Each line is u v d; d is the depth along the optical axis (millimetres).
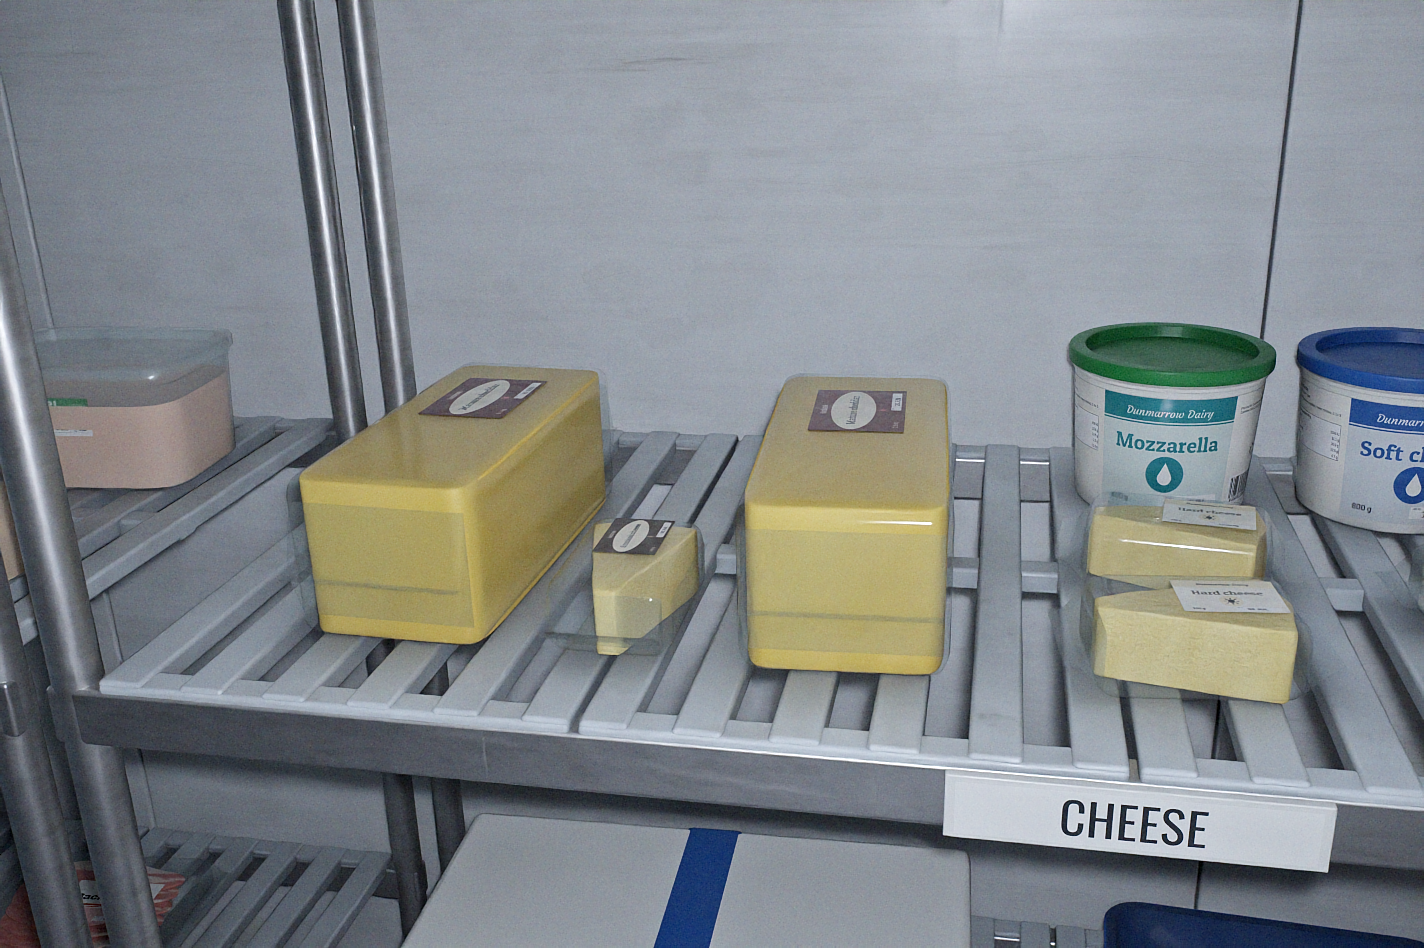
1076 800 611
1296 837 595
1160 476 861
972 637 1137
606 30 1023
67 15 1107
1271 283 990
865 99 1002
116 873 758
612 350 1113
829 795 643
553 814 1291
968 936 943
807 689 684
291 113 1098
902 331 1058
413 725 679
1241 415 851
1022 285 1026
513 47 1042
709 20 1005
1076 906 1209
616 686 692
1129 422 857
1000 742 632
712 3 1000
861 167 1020
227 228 1145
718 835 1058
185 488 1013
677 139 1041
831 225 1040
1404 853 593
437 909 984
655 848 1045
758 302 1073
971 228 1019
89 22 1106
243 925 1209
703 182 1049
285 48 1015
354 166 1102
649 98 1034
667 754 654
